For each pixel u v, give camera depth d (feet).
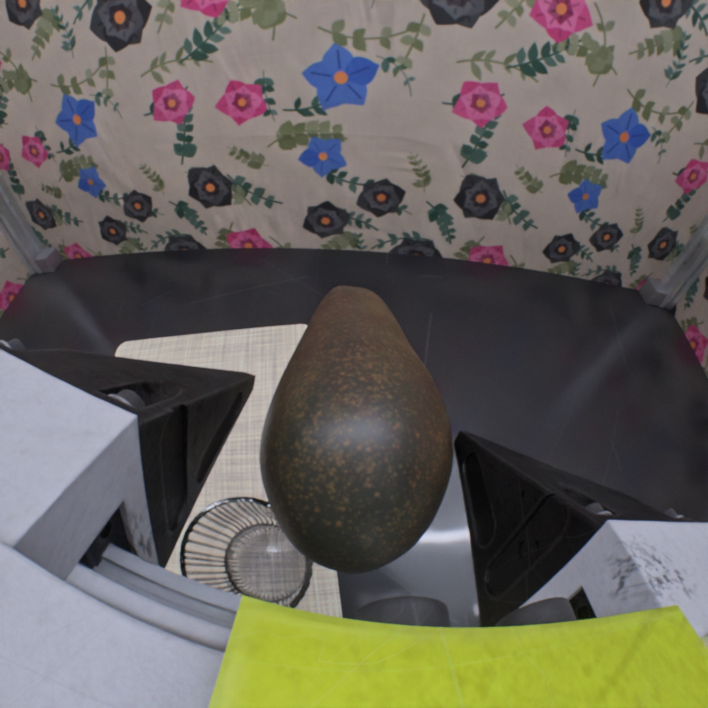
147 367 0.206
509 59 0.806
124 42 0.761
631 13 0.554
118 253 1.635
